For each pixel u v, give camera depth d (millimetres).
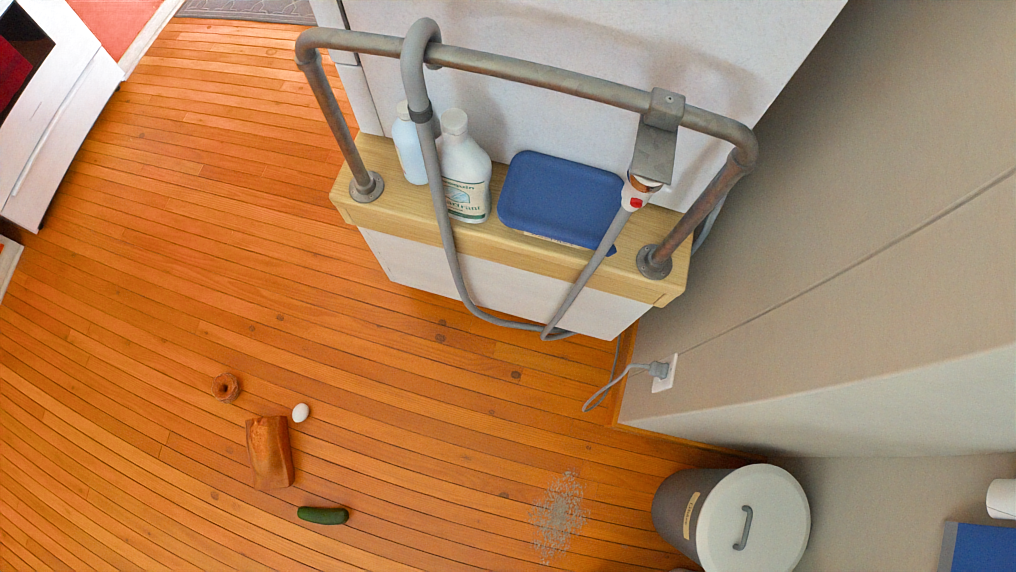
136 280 1373
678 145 614
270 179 1487
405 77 435
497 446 1258
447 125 549
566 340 1348
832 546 780
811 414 518
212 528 1157
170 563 1114
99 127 1567
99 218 1442
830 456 876
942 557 487
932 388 309
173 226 1433
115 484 1173
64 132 1357
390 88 667
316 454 1237
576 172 722
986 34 239
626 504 1214
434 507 1205
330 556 1158
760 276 611
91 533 1117
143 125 1564
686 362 821
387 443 1254
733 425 753
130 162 1512
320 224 1440
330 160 1509
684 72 490
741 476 872
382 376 1307
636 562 1165
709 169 640
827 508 843
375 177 788
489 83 606
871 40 407
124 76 1630
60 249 1403
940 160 293
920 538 568
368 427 1264
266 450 1137
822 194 485
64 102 1308
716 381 669
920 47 323
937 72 299
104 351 1297
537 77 429
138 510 1155
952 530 487
